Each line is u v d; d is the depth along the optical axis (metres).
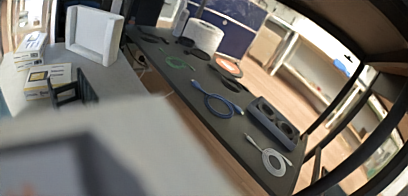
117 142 0.069
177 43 0.746
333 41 1.705
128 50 0.732
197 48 0.815
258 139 0.430
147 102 0.100
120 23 0.365
